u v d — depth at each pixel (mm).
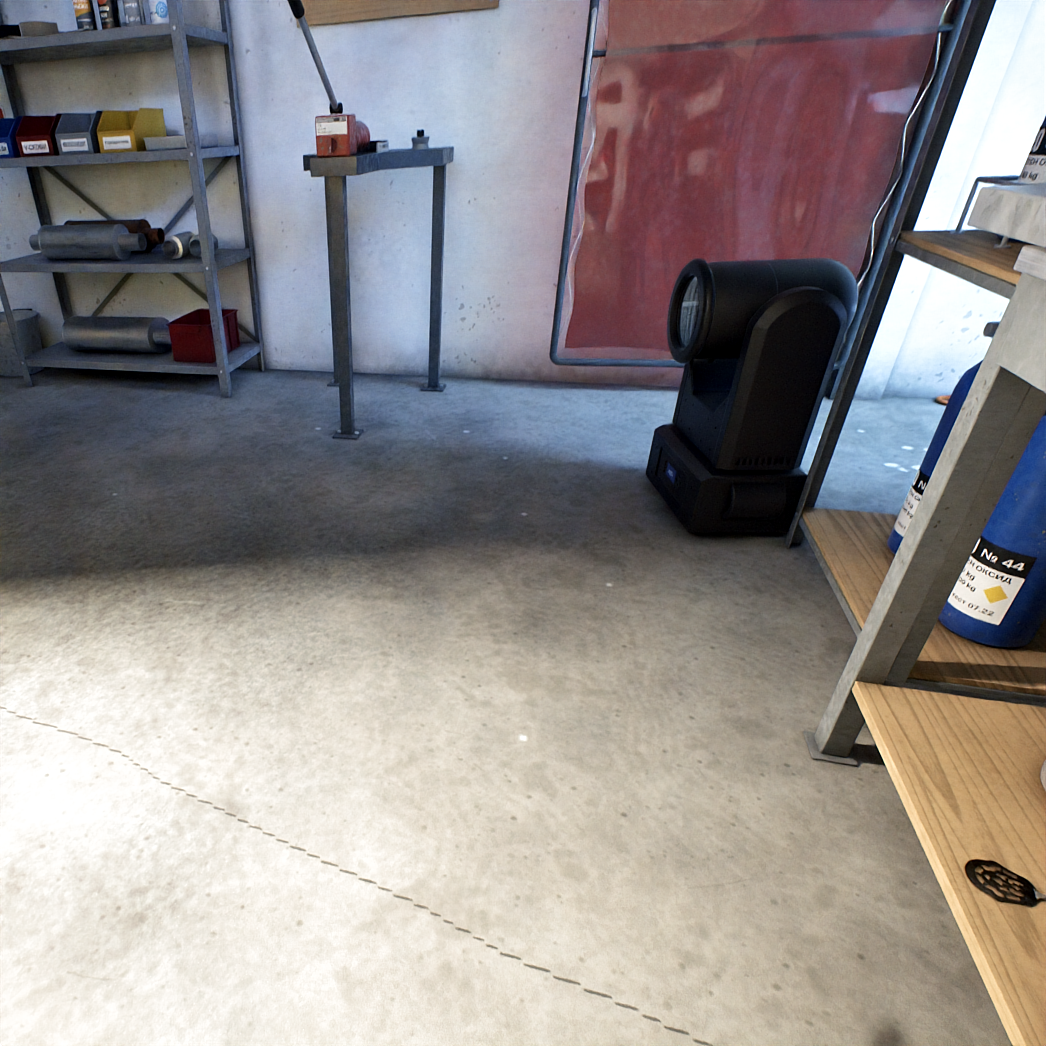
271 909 950
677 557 1659
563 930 907
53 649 1466
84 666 1413
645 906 930
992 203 758
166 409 2750
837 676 1288
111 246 2695
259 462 2259
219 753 1196
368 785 1123
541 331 2743
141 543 1837
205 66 2599
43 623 1548
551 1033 806
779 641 1380
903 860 969
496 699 1278
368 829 1052
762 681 1286
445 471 2134
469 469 2139
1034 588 1111
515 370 2851
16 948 920
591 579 1597
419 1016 827
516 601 1537
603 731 1199
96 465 2300
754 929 897
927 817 840
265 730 1238
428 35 2355
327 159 1961
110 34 2267
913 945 871
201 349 2818
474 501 1955
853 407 2431
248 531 1867
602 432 2342
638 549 1698
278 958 893
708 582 1565
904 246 1277
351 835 1045
